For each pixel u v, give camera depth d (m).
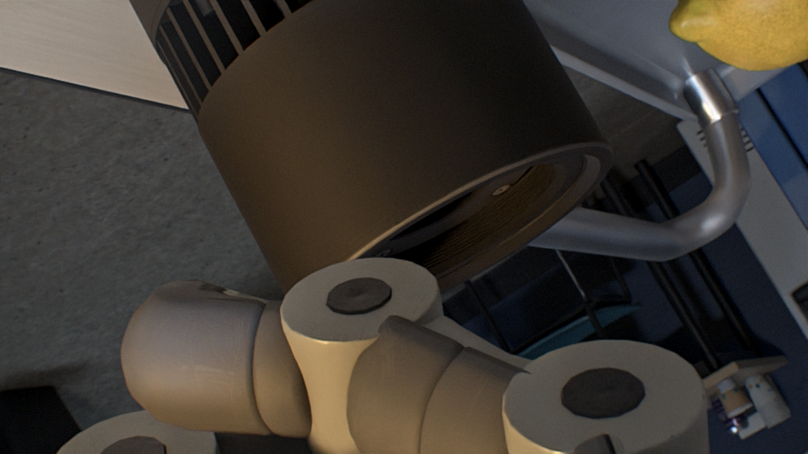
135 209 3.150
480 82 0.324
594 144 0.335
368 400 0.201
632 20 0.812
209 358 0.214
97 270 3.357
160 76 0.419
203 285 0.225
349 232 0.321
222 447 0.241
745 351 4.608
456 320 5.296
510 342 5.221
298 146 0.327
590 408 0.181
